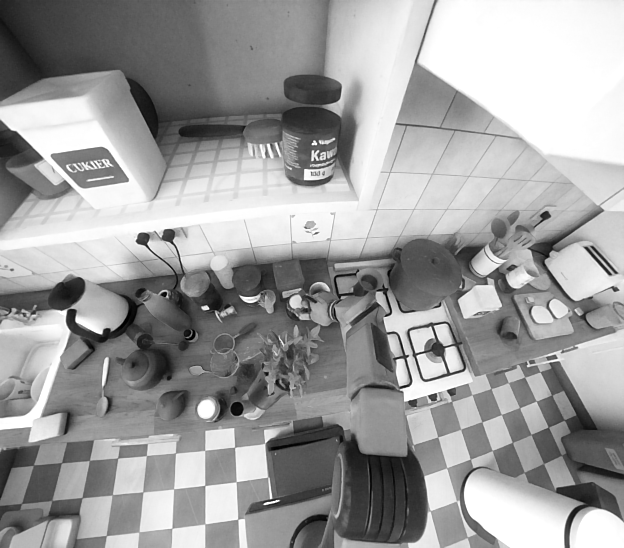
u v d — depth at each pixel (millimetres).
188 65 317
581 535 627
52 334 746
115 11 243
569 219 947
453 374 757
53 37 247
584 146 79
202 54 309
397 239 897
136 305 764
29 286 720
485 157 581
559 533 676
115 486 1076
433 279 729
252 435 1306
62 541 914
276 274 732
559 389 1552
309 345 646
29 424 530
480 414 1441
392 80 161
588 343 975
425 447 1325
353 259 981
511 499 911
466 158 579
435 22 125
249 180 291
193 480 1144
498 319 847
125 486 1083
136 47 281
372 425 245
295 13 285
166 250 717
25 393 657
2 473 997
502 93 95
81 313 563
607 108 65
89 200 234
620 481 1023
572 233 1009
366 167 242
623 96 61
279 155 300
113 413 580
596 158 86
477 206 775
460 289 757
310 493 558
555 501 772
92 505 1016
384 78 169
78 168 200
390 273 908
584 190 412
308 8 282
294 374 559
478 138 524
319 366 716
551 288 957
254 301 759
